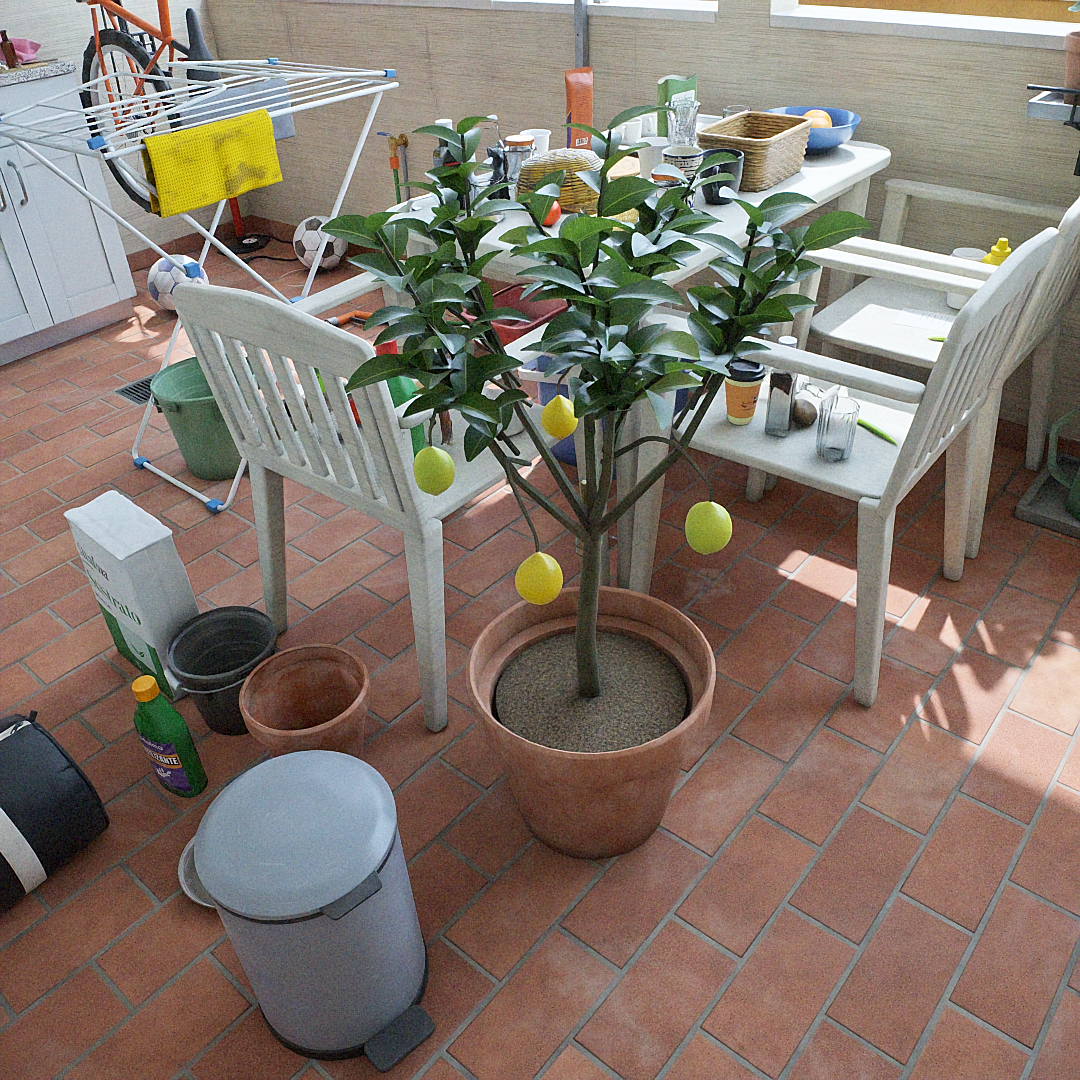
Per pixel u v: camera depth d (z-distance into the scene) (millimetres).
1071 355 2278
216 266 3947
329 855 1097
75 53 3460
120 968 1390
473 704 1376
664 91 2129
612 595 1573
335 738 1536
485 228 1173
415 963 1294
